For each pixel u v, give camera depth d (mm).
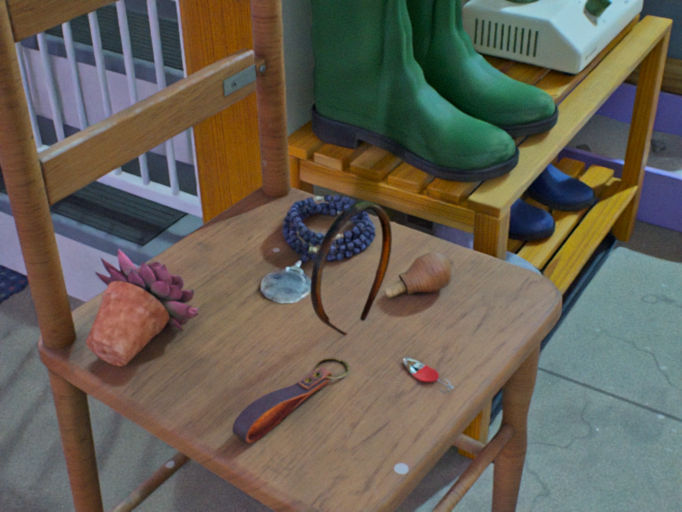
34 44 1854
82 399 1040
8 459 1484
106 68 1782
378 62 1263
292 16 1322
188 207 1582
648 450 1483
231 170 1394
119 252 964
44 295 953
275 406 886
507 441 1170
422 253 1120
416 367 962
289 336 1003
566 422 1533
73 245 1728
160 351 986
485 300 1048
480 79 1365
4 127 850
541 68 1545
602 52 1597
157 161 1829
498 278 1080
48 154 904
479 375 953
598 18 1557
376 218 1180
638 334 1703
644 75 1741
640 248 1914
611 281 1828
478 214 1238
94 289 1761
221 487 1434
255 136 1336
